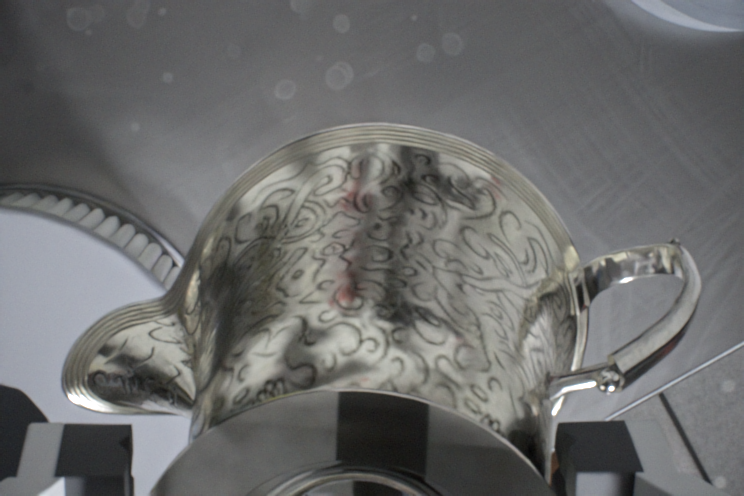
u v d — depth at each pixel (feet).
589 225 2.083
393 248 0.906
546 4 2.055
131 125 2.046
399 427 0.749
